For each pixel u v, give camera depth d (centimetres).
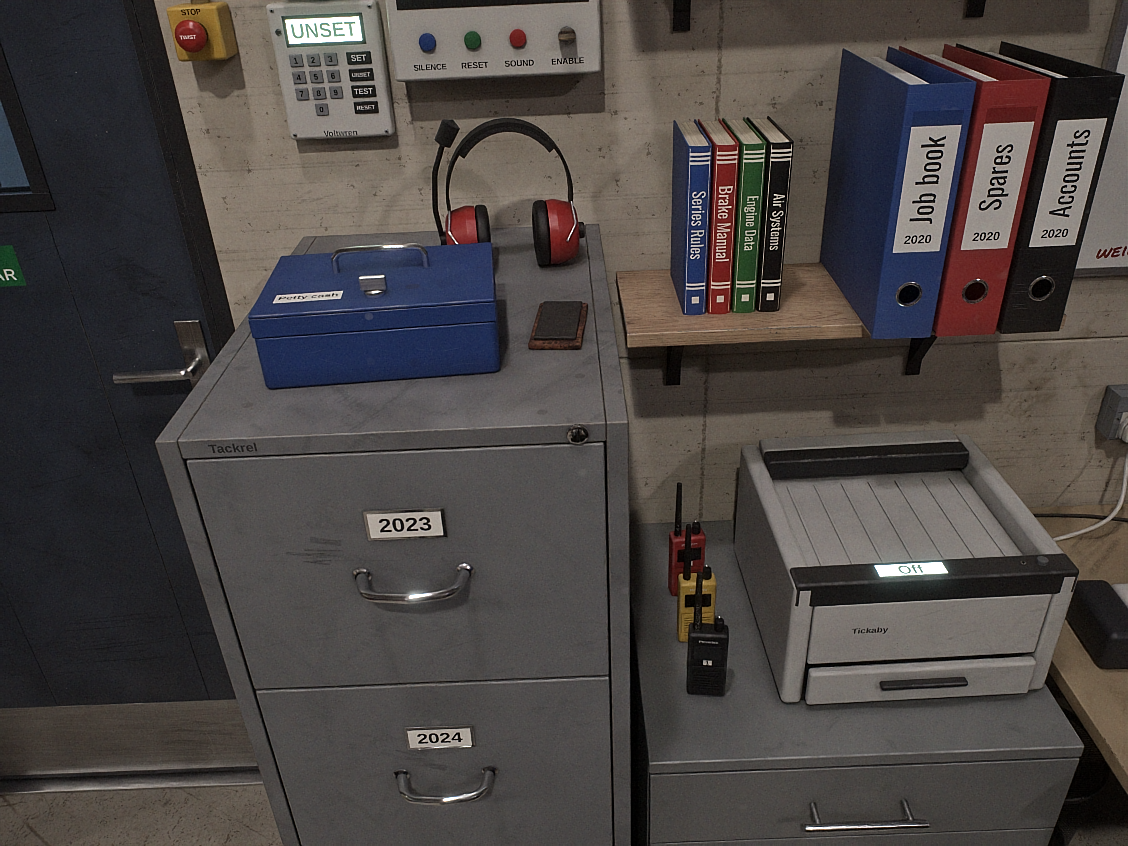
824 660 124.8
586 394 91.6
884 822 123.1
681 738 125.2
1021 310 116.2
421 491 90.3
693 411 157.3
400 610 98.2
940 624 122.0
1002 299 115.5
